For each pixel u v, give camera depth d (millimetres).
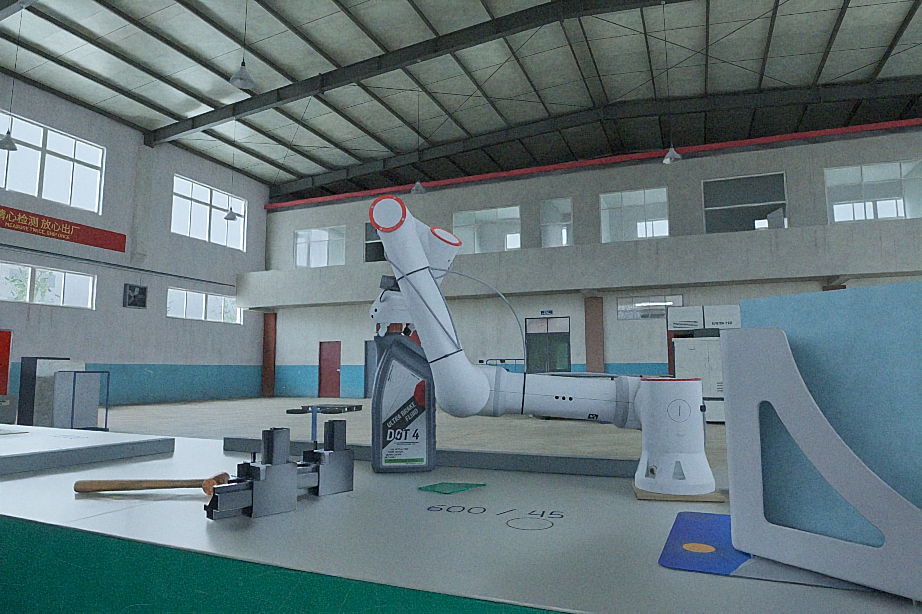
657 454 1102
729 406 754
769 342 710
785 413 689
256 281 21379
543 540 822
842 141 15857
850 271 14180
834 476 638
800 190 16154
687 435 1087
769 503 742
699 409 1106
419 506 1032
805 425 668
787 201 16283
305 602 706
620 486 1198
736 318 11016
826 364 691
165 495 1110
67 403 9396
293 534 853
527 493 1138
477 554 761
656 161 17774
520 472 1371
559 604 595
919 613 550
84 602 855
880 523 596
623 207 18060
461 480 1275
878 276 15031
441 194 20516
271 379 22450
